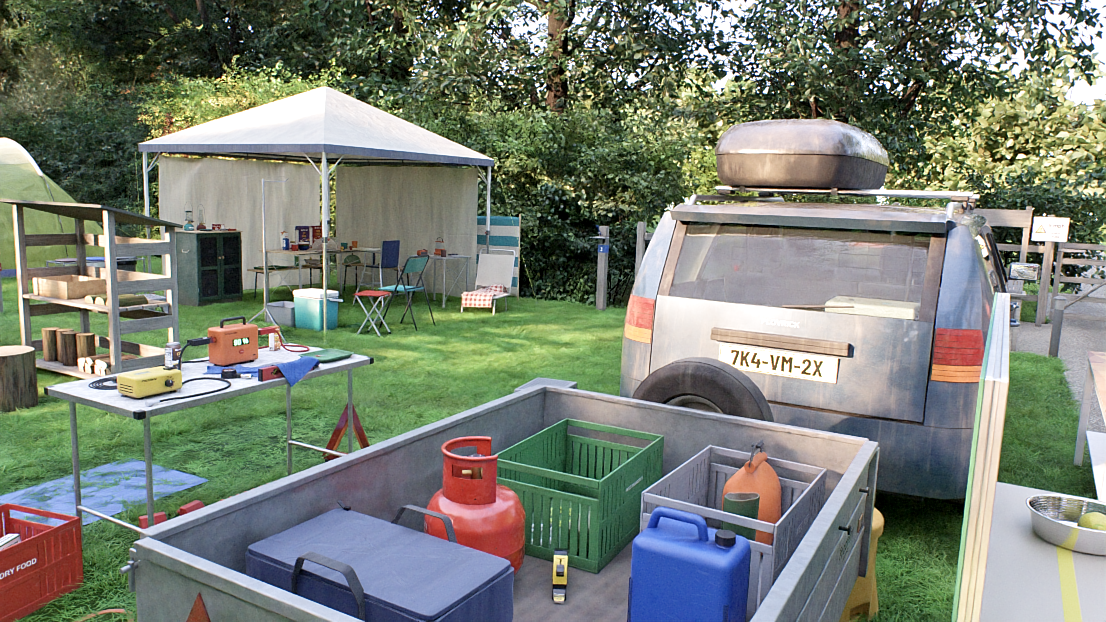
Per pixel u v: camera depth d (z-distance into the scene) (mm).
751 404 2515
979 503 1148
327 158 11751
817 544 1596
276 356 3780
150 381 2971
